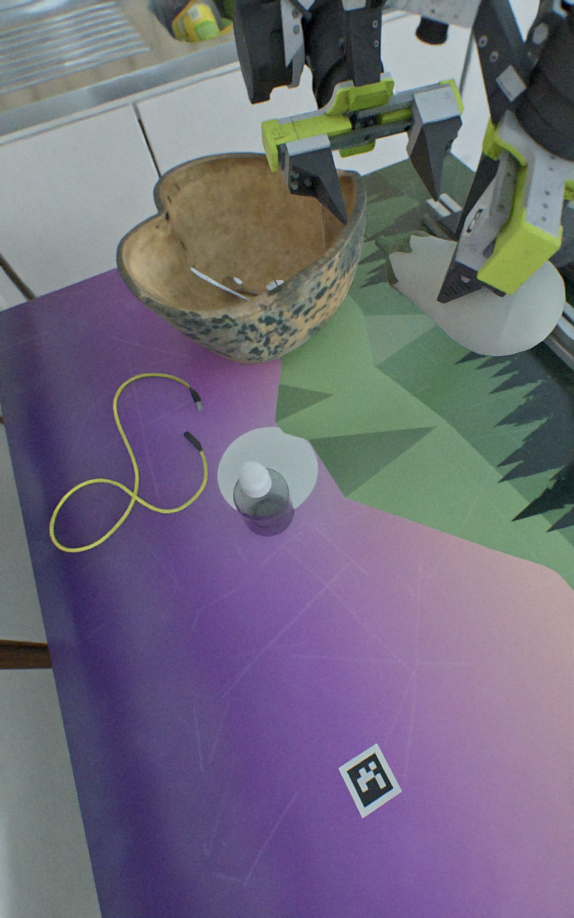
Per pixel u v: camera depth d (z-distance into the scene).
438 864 0.387
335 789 0.417
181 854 0.403
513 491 0.537
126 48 0.977
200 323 0.491
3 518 0.691
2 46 1.016
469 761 0.419
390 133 0.395
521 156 0.220
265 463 0.579
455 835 0.395
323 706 0.448
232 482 0.570
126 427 0.620
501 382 0.609
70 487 0.583
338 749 0.431
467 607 0.481
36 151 0.938
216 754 0.436
